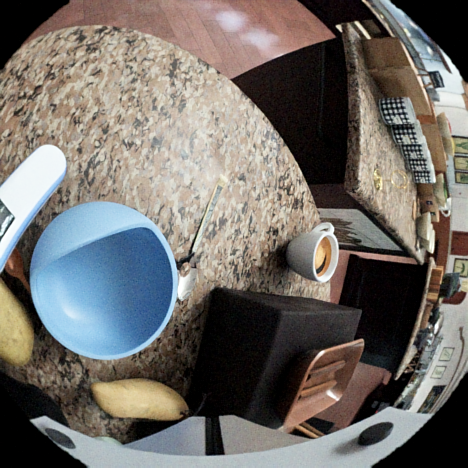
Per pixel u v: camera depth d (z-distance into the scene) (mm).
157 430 226
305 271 325
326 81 629
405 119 529
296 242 344
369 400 4138
